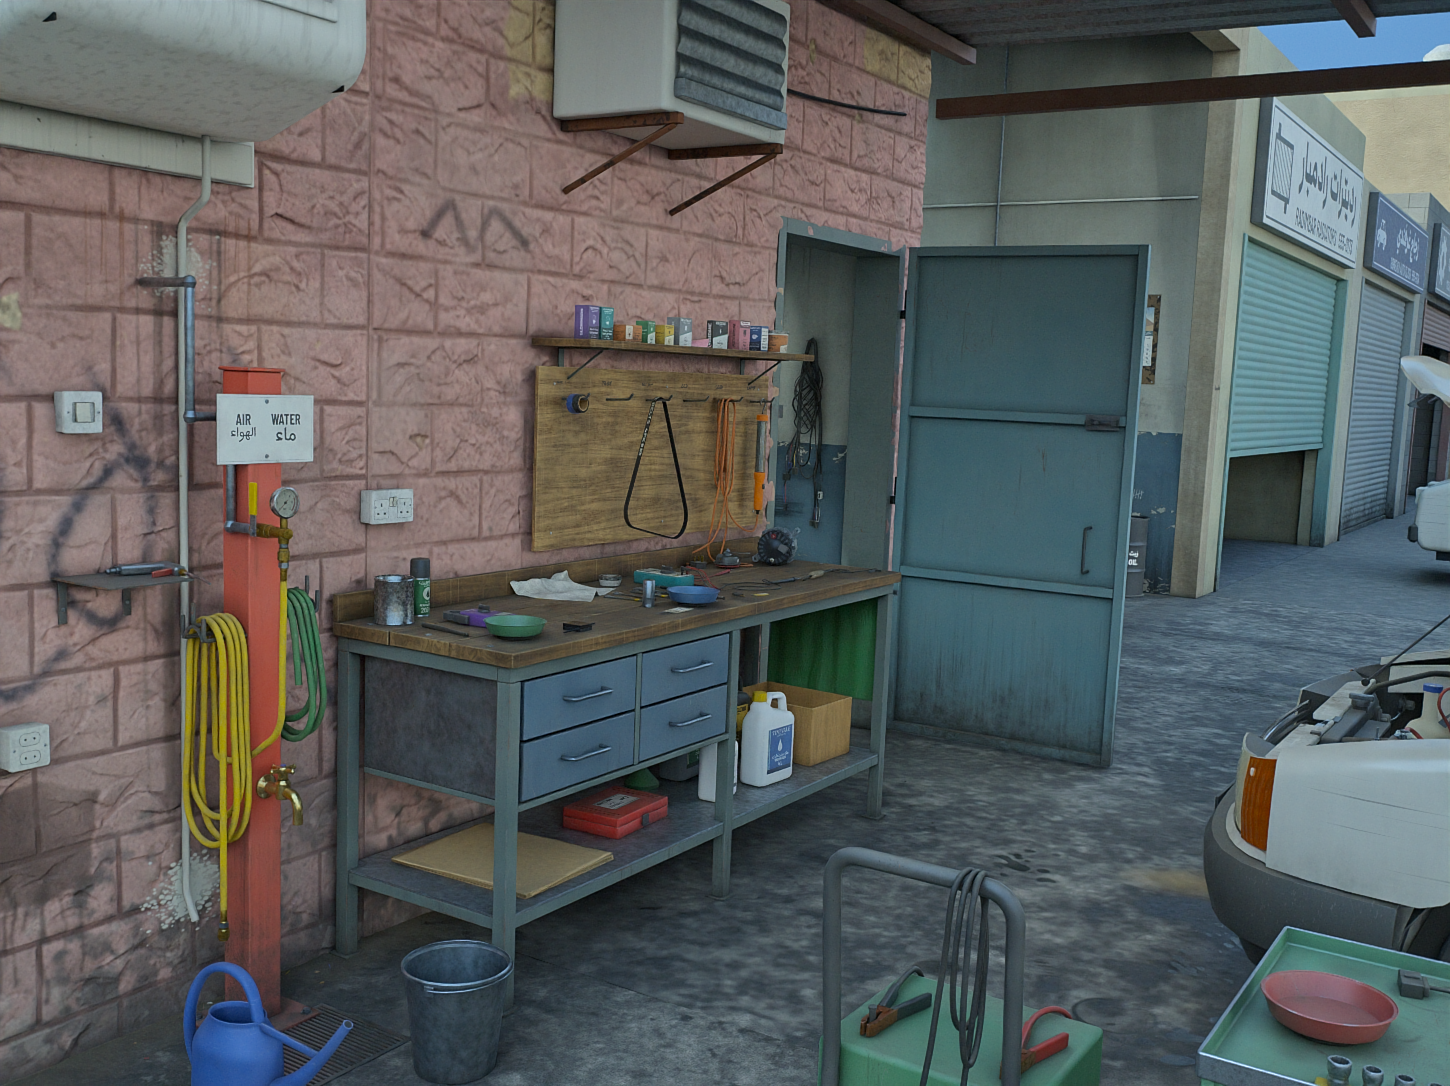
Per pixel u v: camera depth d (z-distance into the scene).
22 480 2.852
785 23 4.316
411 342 3.711
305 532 3.480
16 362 2.819
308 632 3.231
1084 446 5.758
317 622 3.546
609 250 4.371
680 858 4.517
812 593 4.407
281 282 3.344
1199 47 10.463
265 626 3.158
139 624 3.116
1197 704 7.086
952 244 11.645
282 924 3.546
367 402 3.614
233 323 3.248
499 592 4.048
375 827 3.788
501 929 3.350
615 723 3.639
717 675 4.030
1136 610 10.099
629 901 4.130
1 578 2.846
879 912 4.122
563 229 4.178
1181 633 9.205
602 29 3.955
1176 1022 3.474
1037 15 5.573
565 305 4.220
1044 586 5.856
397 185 3.625
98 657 3.040
